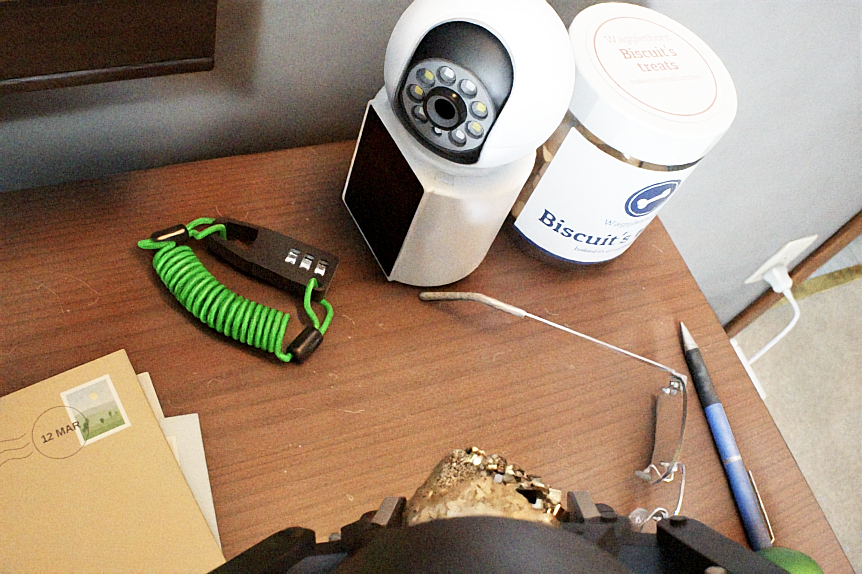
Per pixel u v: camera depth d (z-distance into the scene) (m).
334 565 0.200
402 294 0.387
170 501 0.295
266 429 0.331
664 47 0.356
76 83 0.271
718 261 0.976
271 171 0.406
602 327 0.408
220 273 0.366
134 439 0.304
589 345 0.400
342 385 0.352
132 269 0.355
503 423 0.363
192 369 0.337
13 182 0.380
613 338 0.406
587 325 0.406
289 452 0.328
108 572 0.275
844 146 0.789
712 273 1.013
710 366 0.413
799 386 1.487
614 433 0.375
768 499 0.377
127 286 0.349
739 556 0.163
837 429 1.454
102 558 0.277
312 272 0.364
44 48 0.251
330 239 0.393
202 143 0.414
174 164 0.420
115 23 0.255
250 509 0.311
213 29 0.275
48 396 0.304
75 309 0.336
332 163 0.420
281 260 0.363
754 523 0.358
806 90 0.634
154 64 0.279
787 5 0.506
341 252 0.391
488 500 0.221
